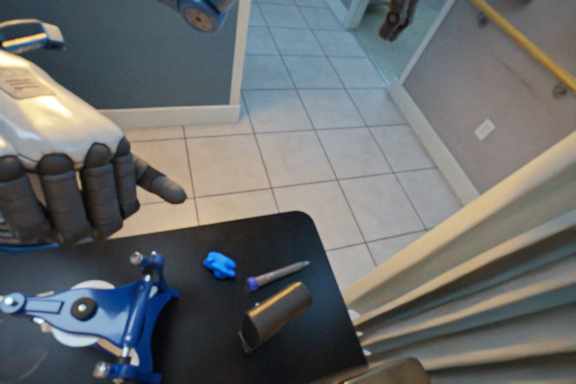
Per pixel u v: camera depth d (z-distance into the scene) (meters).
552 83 1.471
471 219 0.531
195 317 0.478
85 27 1.288
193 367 0.441
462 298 0.590
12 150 0.214
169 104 1.743
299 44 2.695
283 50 2.589
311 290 0.541
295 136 2.041
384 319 0.954
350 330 0.516
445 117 2.070
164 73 1.571
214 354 0.455
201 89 1.719
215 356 0.454
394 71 2.778
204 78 1.664
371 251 1.670
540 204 0.497
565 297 0.493
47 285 0.460
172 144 1.793
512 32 1.534
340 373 0.476
